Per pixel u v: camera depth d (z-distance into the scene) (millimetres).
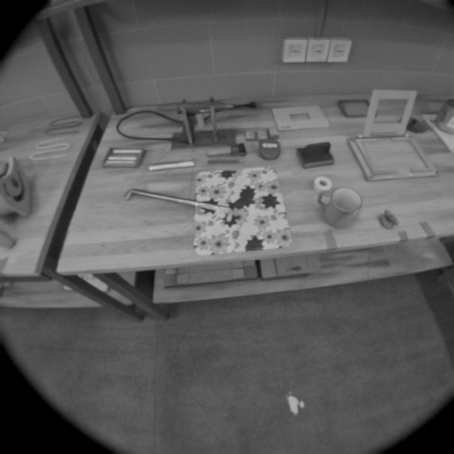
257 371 1203
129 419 1052
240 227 670
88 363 1198
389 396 1106
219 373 1197
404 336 1280
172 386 1156
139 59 886
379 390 1128
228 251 629
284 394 1138
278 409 1099
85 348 1243
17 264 600
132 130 927
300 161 820
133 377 1172
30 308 1351
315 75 1019
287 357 1241
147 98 1023
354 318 1351
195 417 1075
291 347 1270
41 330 1280
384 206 714
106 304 1000
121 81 945
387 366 1194
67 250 630
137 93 998
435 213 698
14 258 610
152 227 674
